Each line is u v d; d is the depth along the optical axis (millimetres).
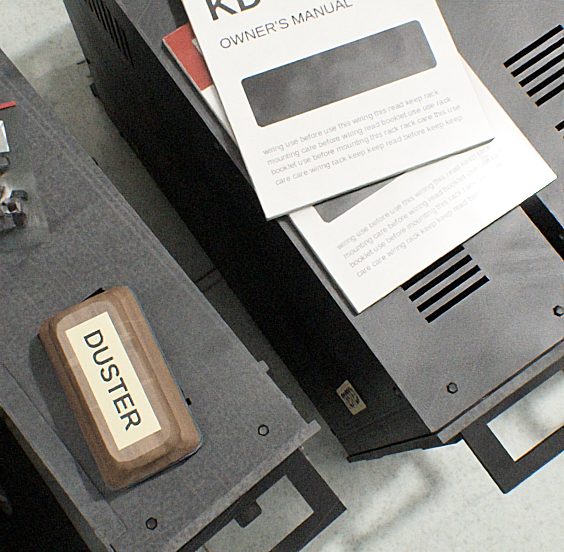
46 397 565
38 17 1146
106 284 582
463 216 589
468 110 598
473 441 560
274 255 675
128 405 521
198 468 558
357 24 610
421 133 594
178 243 1086
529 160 599
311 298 648
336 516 548
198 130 642
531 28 631
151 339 553
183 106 638
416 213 589
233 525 1015
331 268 579
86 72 1131
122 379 524
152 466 534
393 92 600
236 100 595
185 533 525
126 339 529
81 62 1106
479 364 577
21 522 792
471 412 545
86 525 1011
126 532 549
